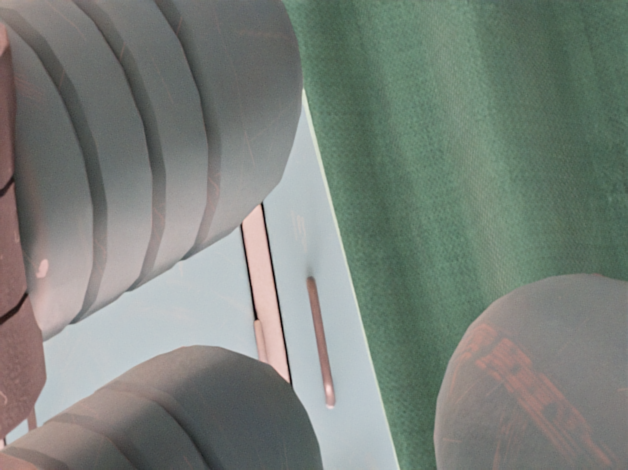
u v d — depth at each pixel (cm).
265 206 176.7
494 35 38.5
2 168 14.0
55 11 15.2
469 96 38.3
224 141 15.8
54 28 15.0
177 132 15.4
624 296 18.1
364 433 172.4
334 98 40.1
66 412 17.6
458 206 39.7
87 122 14.7
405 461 38.2
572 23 40.8
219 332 174.5
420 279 40.0
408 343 39.3
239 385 17.8
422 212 39.9
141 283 16.1
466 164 39.1
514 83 38.5
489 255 38.8
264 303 175.0
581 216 39.2
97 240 15.0
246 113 16.0
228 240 176.2
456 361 18.5
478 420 17.7
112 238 15.1
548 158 38.7
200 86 15.7
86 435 16.9
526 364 17.5
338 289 175.0
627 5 40.0
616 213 39.9
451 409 18.2
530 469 17.1
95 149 14.8
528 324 17.8
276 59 16.3
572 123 40.0
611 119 40.3
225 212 16.3
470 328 18.8
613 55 40.3
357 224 39.4
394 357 38.9
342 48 40.9
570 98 40.3
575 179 39.4
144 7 15.5
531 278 37.3
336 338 174.1
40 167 14.4
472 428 17.8
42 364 15.1
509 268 37.8
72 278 14.8
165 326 174.8
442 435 18.3
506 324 18.0
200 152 15.6
